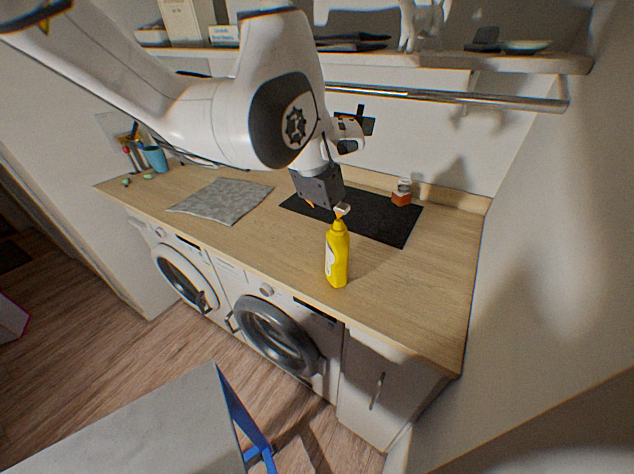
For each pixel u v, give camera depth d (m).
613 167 0.250
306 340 0.863
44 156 0.945
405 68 0.788
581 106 0.391
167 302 1.641
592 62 0.404
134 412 0.437
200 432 0.415
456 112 0.782
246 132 0.225
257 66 0.229
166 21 0.943
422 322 0.565
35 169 0.936
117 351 1.429
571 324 0.224
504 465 0.302
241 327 1.108
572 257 0.261
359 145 0.355
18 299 1.718
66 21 0.168
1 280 1.853
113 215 1.208
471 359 0.457
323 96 0.310
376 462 1.051
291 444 1.099
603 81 0.347
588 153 0.311
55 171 0.984
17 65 0.825
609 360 0.172
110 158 1.124
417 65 0.527
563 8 0.566
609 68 0.343
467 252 0.746
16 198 1.651
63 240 1.806
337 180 0.410
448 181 0.912
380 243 0.780
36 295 1.743
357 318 0.573
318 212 0.912
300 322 0.855
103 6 0.950
